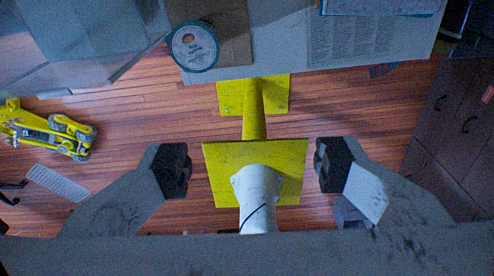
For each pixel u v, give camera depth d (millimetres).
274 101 1551
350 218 1986
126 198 74
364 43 515
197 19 480
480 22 450
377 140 1782
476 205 1184
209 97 1541
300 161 774
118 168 1937
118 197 71
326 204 2269
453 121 1292
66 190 2098
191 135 1732
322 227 2524
